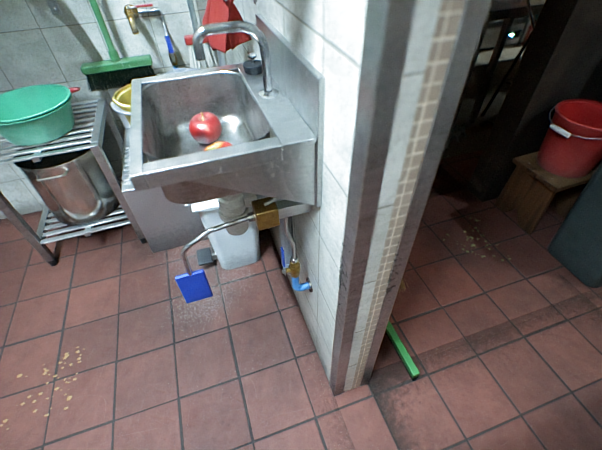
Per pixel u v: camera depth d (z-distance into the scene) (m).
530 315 1.269
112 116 1.530
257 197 0.855
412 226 0.580
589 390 1.081
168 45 1.384
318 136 0.574
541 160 1.434
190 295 0.856
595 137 1.236
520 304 1.303
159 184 0.538
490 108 2.411
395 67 0.364
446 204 1.712
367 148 0.430
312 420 1.041
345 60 0.430
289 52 0.602
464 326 1.245
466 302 1.315
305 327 1.259
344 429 1.022
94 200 1.432
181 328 1.270
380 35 0.340
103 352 1.213
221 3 0.834
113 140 1.646
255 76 0.769
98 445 1.010
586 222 1.279
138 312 1.323
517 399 1.068
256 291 1.376
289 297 1.352
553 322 1.247
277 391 1.103
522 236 1.547
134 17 1.290
